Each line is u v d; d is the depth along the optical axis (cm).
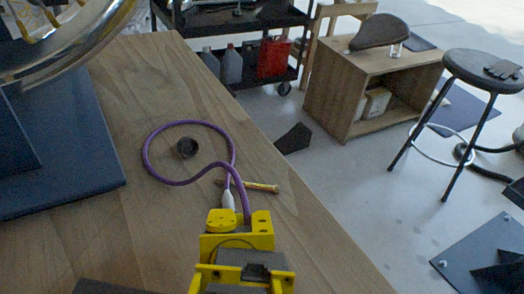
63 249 28.5
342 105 178.2
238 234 17.1
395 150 188.9
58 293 25.6
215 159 39.1
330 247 31.9
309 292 28.3
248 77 204.3
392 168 173.3
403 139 197.7
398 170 176.3
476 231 149.6
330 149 182.9
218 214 19.5
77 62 32.7
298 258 30.6
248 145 41.7
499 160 193.4
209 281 14.2
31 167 32.2
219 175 37.2
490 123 223.6
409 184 169.2
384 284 29.6
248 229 18.8
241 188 23.6
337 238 32.7
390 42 166.5
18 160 31.1
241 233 17.3
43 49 32.8
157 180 35.6
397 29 168.0
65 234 29.6
